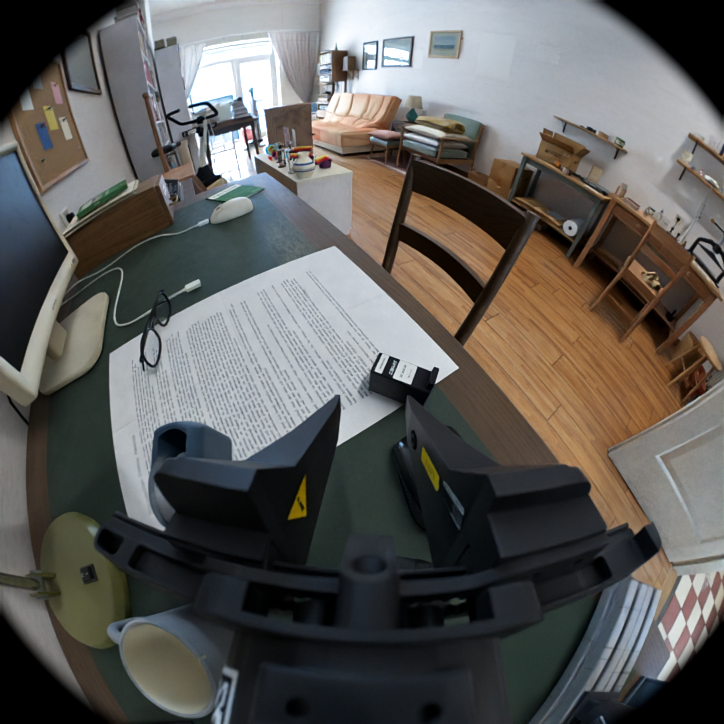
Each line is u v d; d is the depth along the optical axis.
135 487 0.207
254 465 0.059
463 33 1.374
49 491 0.174
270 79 3.403
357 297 0.362
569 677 0.093
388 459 0.247
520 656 0.131
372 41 2.242
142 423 0.247
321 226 0.472
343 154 3.141
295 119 2.417
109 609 0.112
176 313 0.341
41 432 0.214
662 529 0.646
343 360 0.305
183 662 0.098
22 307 0.161
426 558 0.197
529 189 2.252
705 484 0.439
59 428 0.224
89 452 0.217
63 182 0.391
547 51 0.958
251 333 0.322
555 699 0.080
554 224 1.905
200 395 0.272
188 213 0.540
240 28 1.998
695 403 0.498
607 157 1.303
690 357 1.151
